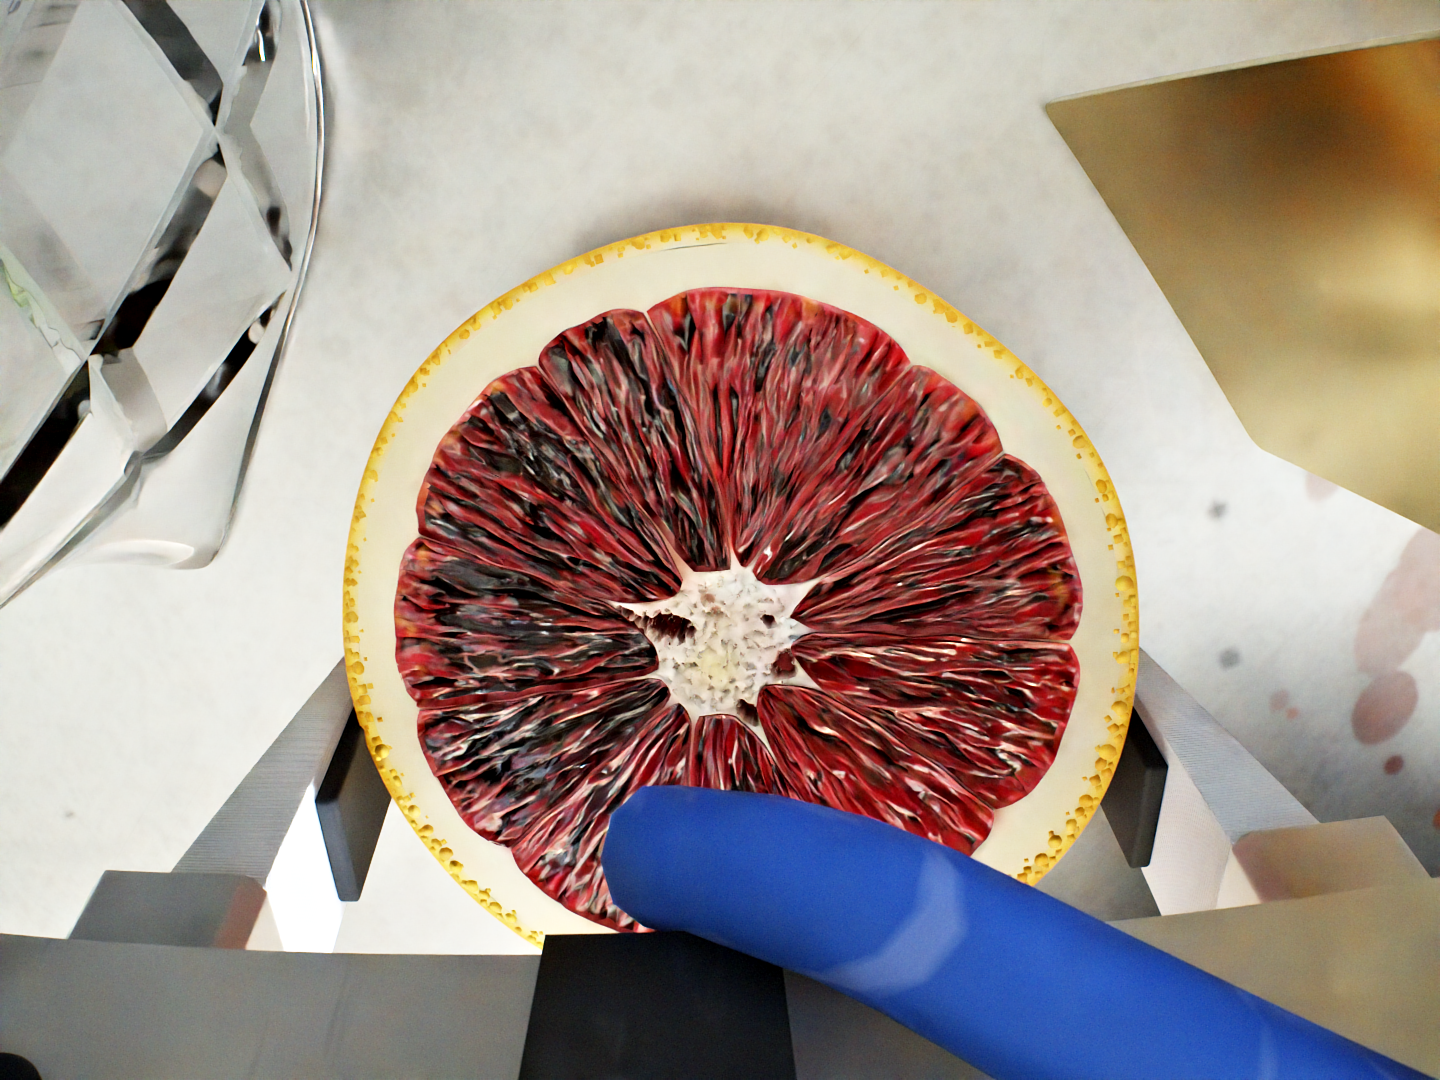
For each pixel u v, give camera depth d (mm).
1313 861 83
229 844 91
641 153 122
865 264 97
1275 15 114
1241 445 131
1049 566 102
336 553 138
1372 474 102
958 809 107
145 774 150
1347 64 63
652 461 103
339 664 119
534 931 113
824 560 104
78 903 159
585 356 101
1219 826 92
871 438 101
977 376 98
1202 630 138
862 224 124
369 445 134
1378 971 61
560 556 105
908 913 54
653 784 109
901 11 116
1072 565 101
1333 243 80
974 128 120
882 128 121
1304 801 146
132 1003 60
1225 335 115
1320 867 82
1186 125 90
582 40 118
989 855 107
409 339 130
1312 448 113
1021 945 51
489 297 128
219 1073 56
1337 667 139
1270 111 76
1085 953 50
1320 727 142
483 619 108
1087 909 152
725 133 121
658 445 102
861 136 121
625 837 68
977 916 53
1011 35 117
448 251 126
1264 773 98
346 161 123
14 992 60
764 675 106
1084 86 118
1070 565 101
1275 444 123
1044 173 121
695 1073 54
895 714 105
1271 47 116
